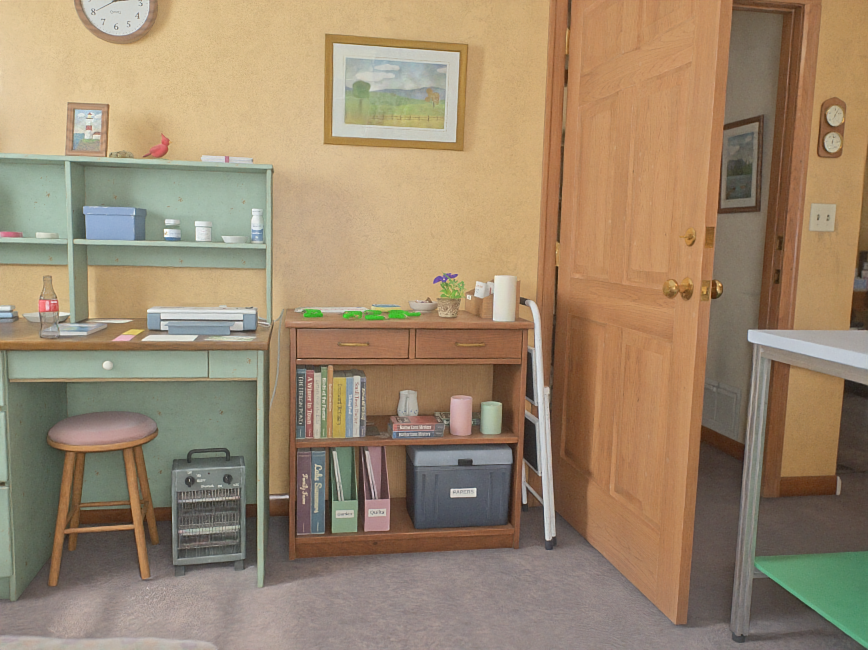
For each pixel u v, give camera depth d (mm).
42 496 2332
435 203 2780
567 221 2797
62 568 2329
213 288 2678
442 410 2828
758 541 2693
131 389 2612
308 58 2636
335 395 2433
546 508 2548
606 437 2476
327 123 2658
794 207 3026
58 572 2191
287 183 2677
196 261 2619
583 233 2659
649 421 2199
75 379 2087
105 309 2622
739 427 3742
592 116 2586
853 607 1737
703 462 3663
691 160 1980
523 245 2860
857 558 2015
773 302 3105
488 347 2459
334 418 2443
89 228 2411
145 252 2586
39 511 2305
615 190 2413
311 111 2661
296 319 2350
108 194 2541
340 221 2727
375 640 1961
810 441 3192
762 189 3568
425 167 2757
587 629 2046
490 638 1986
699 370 1972
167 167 2498
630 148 2315
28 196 2498
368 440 2432
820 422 3189
